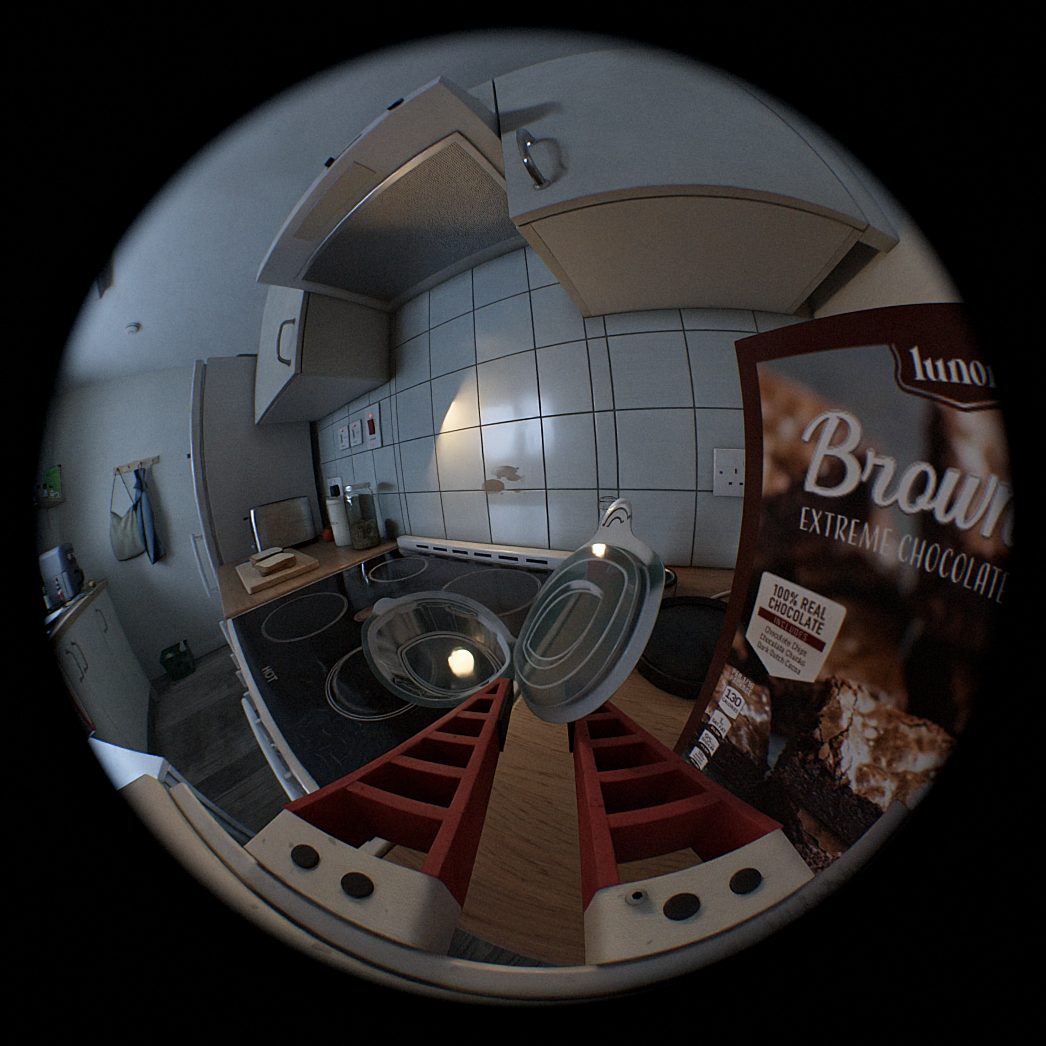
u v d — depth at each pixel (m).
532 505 0.610
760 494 0.090
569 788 0.139
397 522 0.841
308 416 0.873
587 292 0.359
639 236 0.203
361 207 0.224
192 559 1.079
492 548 0.642
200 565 0.557
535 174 0.139
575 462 0.545
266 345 0.580
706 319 0.355
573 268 0.291
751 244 0.149
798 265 0.138
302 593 0.478
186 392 0.883
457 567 0.613
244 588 0.464
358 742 0.174
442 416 0.665
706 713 0.117
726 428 0.397
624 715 0.056
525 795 0.136
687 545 0.478
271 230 0.376
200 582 1.129
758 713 0.081
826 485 0.058
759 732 0.076
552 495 0.584
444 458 0.692
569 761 0.164
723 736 0.099
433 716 0.221
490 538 0.683
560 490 0.574
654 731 0.177
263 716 0.165
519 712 0.223
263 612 0.381
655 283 0.307
